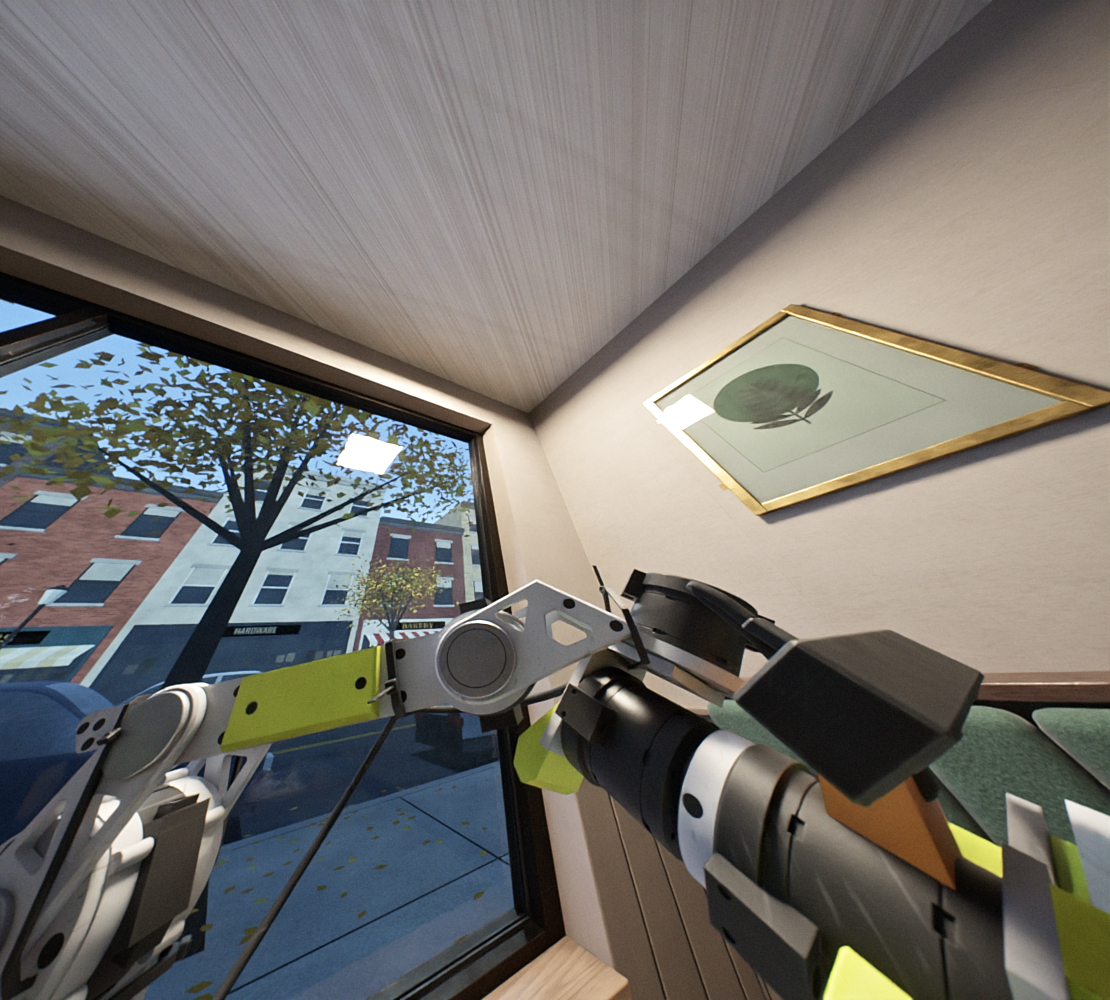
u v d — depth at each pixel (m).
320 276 1.425
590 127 1.093
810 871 0.083
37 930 0.116
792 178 1.266
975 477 0.645
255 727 0.152
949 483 0.669
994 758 0.436
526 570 1.128
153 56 0.895
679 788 0.117
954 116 0.906
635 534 1.235
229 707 0.165
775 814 0.094
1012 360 0.663
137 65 0.906
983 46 0.913
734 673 0.146
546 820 0.722
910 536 0.685
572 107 1.049
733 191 1.287
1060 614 0.526
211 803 0.175
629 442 1.439
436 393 1.783
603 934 0.564
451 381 2.024
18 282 1.016
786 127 1.137
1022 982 0.058
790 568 0.825
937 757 0.066
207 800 0.167
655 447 1.313
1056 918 0.067
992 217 0.767
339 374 1.474
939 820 0.085
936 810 0.086
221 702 0.168
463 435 1.888
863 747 0.064
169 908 0.136
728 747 0.116
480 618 0.169
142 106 0.969
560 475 1.760
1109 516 0.524
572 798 0.696
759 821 0.093
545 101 1.033
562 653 0.149
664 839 0.109
